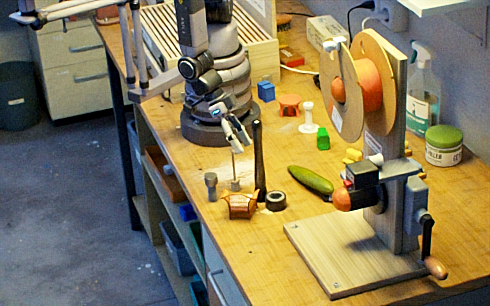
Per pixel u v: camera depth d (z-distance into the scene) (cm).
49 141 428.4
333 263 185.2
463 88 224.8
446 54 229.4
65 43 415.6
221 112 200.6
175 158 228.8
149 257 345.6
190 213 273.2
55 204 381.4
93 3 195.9
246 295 181.8
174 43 257.6
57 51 416.1
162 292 327.1
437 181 211.7
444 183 210.7
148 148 302.1
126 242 354.9
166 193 284.3
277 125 239.7
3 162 414.4
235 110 229.8
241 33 260.5
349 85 167.5
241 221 203.4
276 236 197.6
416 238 185.6
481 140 221.7
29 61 482.2
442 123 239.6
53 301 326.4
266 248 194.2
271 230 199.7
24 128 439.3
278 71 259.6
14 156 418.5
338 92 170.7
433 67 237.6
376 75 169.3
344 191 183.1
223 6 218.6
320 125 238.2
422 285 179.9
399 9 242.8
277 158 225.5
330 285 179.2
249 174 220.0
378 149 182.0
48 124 443.1
